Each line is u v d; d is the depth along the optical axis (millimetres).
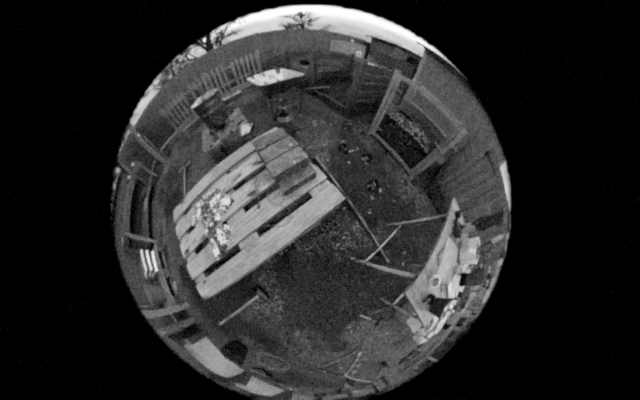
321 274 930
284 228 613
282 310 818
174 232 951
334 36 1203
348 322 781
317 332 750
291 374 467
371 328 739
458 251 276
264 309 811
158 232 914
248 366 447
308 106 1559
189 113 1504
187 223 594
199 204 632
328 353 645
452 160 884
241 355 432
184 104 1248
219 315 727
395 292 855
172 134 1594
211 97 840
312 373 491
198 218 607
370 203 1117
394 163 1272
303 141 1255
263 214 631
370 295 861
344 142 1329
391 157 1297
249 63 1504
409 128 924
